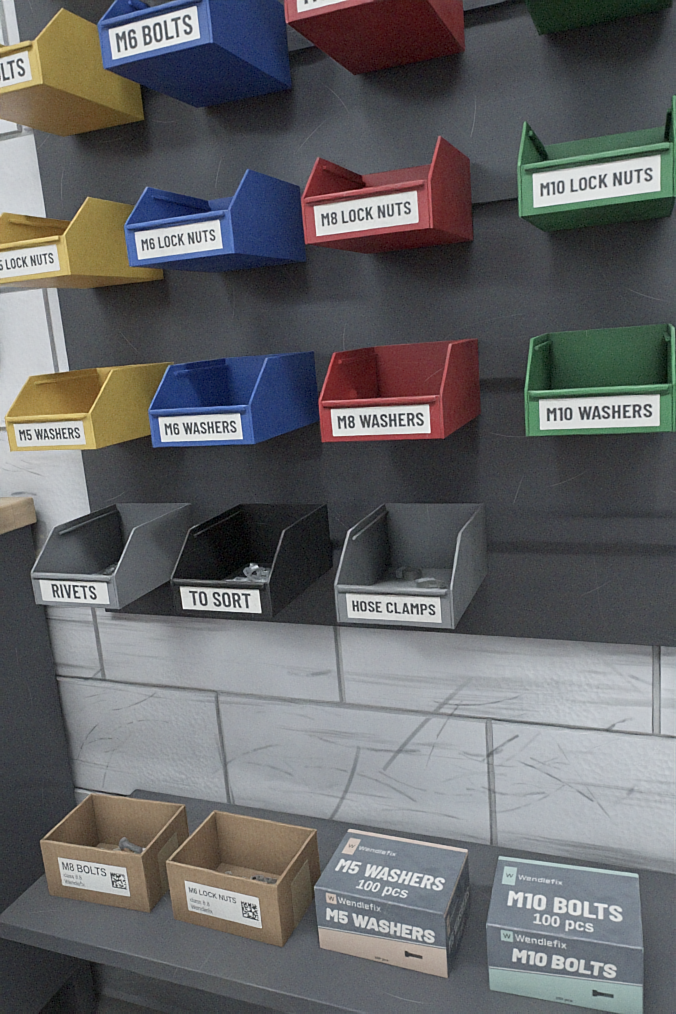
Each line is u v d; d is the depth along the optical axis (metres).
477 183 0.846
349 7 0.683
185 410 0.825
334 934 0.877
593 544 0.898
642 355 0.822
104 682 1.231
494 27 0.817
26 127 1.056
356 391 0.867
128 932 0.939
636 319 0.830
